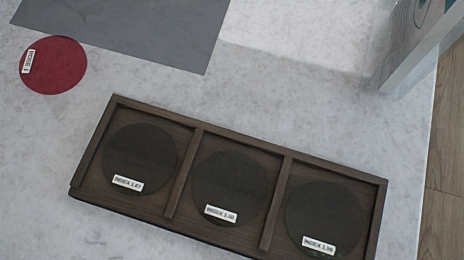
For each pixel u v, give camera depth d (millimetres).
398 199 350
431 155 1167
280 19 415
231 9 418
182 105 377
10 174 349
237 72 391
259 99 381
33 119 368
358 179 340
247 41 404
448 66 1277
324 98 384
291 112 377
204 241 324
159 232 335
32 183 346
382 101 384
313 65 396
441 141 1184
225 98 381
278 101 381
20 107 372
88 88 381
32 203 340
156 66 391
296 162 347
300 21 415
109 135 352
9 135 361
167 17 412
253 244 322
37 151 357
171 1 419
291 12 419
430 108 383
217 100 380
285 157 344
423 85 392
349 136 370
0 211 337
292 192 338
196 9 416
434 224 1095
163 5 417
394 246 336
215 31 407
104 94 379
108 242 331
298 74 392
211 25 410
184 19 411
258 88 386
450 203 1117
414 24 327
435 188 1132
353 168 359
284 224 327
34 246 328
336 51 403
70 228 334
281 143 366
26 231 332
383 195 334
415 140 371
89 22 407
